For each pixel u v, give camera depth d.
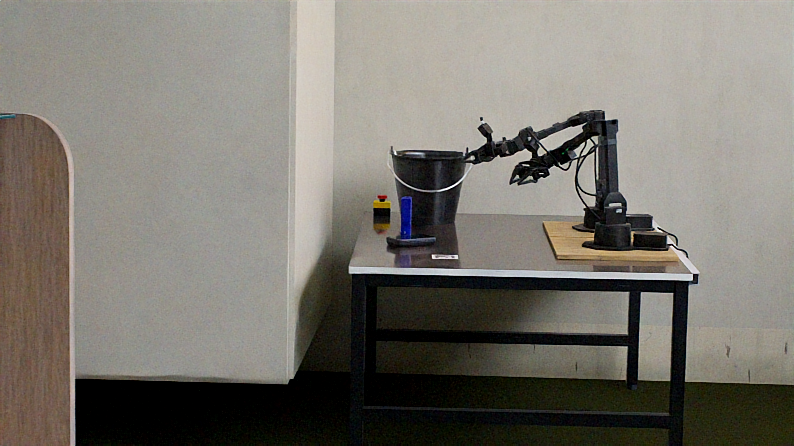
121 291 6.134
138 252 6.113
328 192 7.391
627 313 7.603
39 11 6.019
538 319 7.624
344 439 6.583
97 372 6.175
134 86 6.038
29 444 5.687
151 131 6.056
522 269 6.042
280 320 6.123
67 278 5.542
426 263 6.129
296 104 6.049
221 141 6.050
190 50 6.014
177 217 6.091
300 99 6.177
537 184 7.548
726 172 7.506
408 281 6.047
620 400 7.269
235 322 6.130
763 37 7.425
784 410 7.156
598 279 6.034
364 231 6.857
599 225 6.449
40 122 5.525
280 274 6.101
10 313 5.666
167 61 6.022
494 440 6.608
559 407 7.131
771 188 7.506
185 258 6.109
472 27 7.473
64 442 5.618
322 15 6.928
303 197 6.363
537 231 6.943
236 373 6.154
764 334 7.589
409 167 7.018
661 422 6.095
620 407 7.151
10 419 5.713
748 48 7.434
